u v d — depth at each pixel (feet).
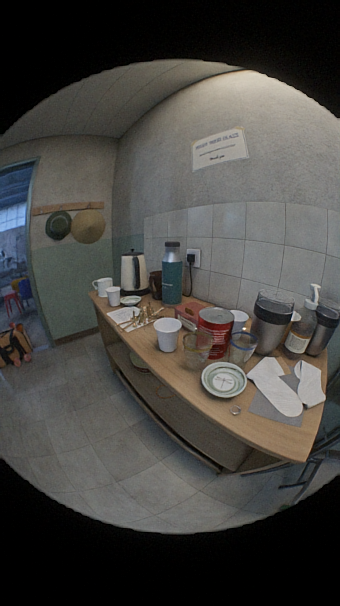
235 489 0.712
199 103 0.992
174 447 1.795
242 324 1.306
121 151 3.242
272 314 0.956
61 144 1.885
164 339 1.167
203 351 0.929
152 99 1.247
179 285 2.003
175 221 2.377
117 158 3.518
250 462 0.735
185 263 2.459
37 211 2.582
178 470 1.295
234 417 0.646
